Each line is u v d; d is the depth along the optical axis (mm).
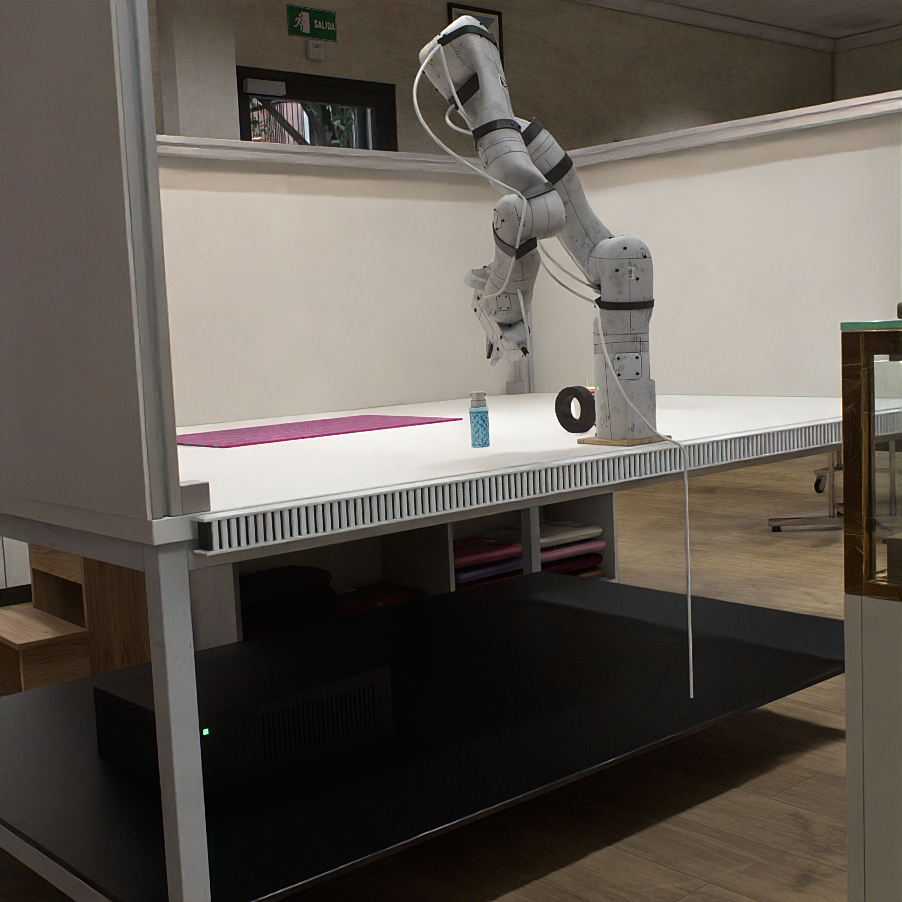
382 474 1790
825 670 2533
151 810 1949
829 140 2841
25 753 2247
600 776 2635
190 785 1507
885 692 1134
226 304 2984
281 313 3088
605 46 7745
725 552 5020
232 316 2996
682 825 2364
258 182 3026
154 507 1446
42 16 1509
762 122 2932
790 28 8913
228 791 2014
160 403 1452
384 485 1670
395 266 3318
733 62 8618
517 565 3840
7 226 1651
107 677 2727
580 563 4020
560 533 3978
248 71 6070
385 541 3823
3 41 1600
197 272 2928
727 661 2630
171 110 4978
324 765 2114
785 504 6179
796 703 3062
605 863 2215
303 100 6291
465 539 3992
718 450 2104
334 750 2171
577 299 3469
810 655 2647
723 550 5064
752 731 2873
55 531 1676
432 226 3396
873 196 2775
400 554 3775
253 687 2144
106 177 1429
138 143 1420
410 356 3367
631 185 3284
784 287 2969
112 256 1438
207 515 1483
